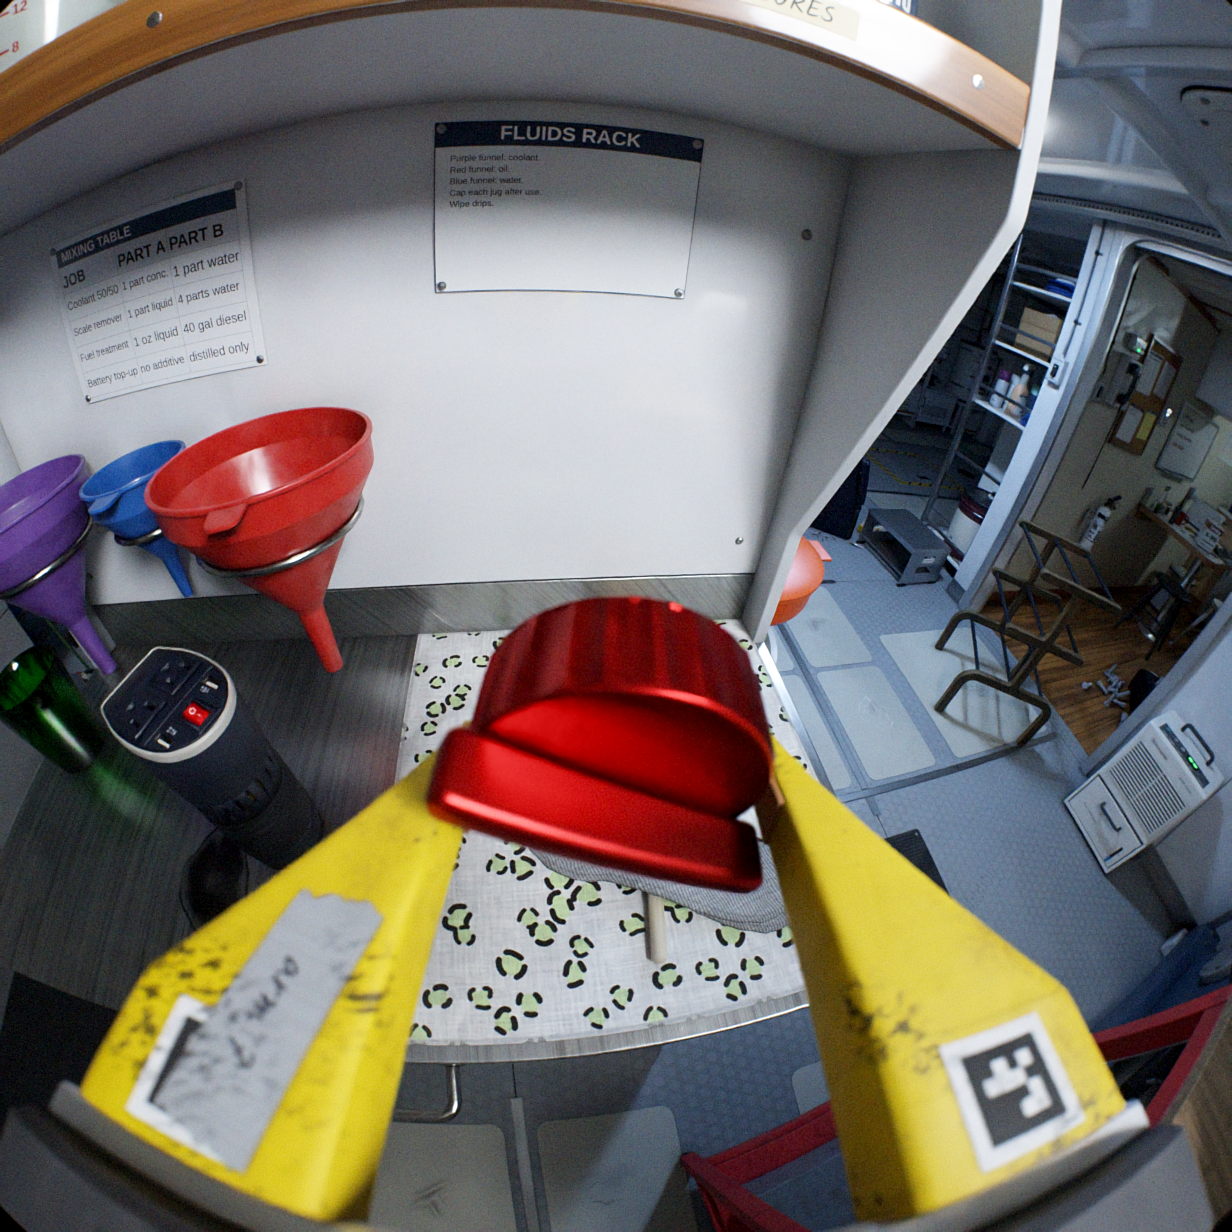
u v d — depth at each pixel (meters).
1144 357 1.346
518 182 0.237
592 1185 0.597
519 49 0.129
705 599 0.497
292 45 0.088
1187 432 1.652
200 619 0.404
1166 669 1.964
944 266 0.197
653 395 0.352
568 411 0.350
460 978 0.245
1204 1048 0.140
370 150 0.203
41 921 0.178
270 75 0.107
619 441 0.373
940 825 1.303
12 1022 0.422
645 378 0.342
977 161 0.151
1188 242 0.705
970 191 0.163
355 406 0.315
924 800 1.375
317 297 0.258
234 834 0.229
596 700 0.072
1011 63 0.103
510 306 0.292
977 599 2.118
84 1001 0.584
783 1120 0.709
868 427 0.292
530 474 0.380
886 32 0.095
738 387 0.356
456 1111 0.211
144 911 0.221
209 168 0.176
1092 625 2.222
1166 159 0.408
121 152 0.118
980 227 0.166
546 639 0.083
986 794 1.385
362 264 0.252
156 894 0.233
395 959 0.054
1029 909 1.054
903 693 1.734
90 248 0.172
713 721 0.075
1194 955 0.661
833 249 0.287
